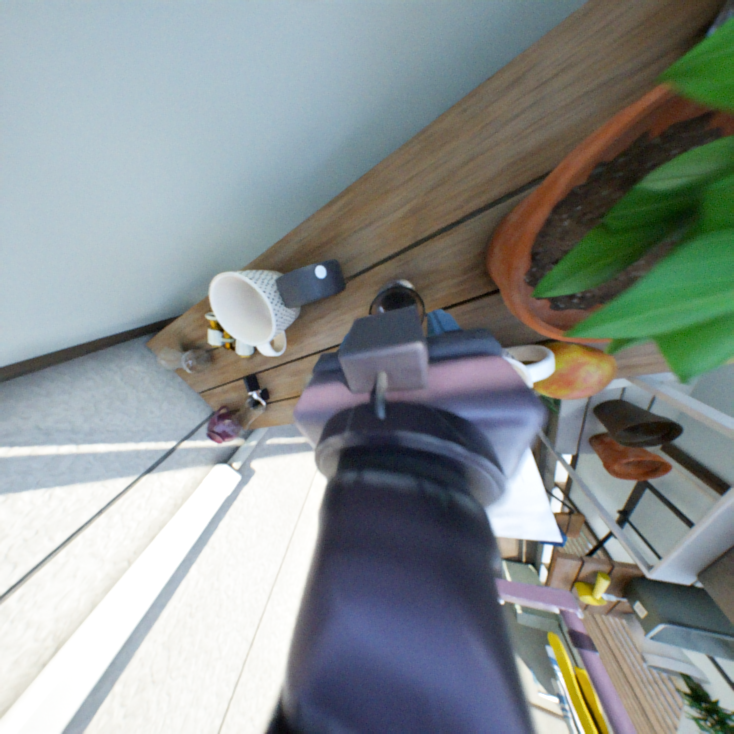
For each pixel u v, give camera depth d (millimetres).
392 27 118
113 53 77
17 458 307
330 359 108
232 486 532
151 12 73
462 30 143
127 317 357
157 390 482
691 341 71
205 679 435
